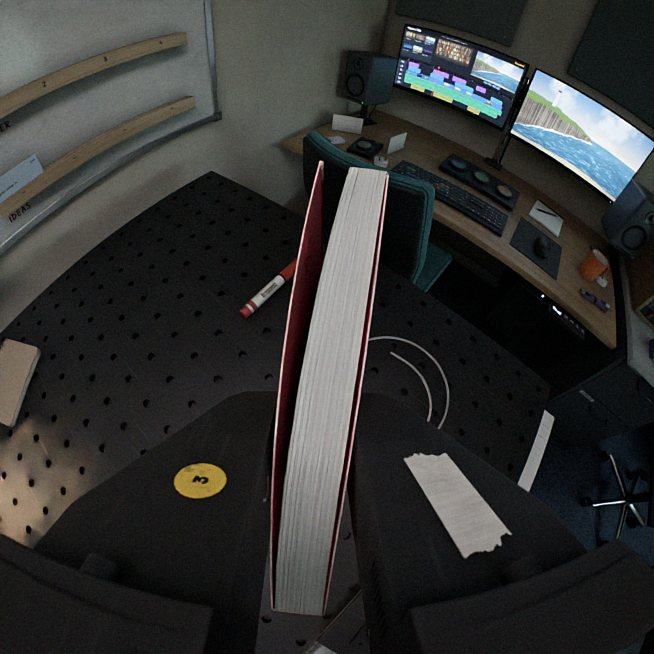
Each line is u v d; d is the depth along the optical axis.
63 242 0.583
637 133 0.548
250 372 0.405
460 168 0.981
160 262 0.498
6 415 0.294
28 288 0.540
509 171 1.143
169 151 0.719
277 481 0.074
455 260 1.791
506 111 0.859
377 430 0.070
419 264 0.806
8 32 0.193
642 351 0.645
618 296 0.862
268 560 0.273
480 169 1.007
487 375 0.428
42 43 0.255
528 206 0.981
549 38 0.627
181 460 0.054
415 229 0.648
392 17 0.933
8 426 0.294
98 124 0.477
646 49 0.401
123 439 0.329
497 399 0.407
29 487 0.256
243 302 0.465
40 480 0.267
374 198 0.090
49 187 0.461
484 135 1.143
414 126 1.265
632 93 0.539
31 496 0.250
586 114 0.646
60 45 0.285
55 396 0.340
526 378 0.429
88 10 0.275
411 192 0.561
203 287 0.475
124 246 0.516
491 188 0.954
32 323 0.400
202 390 0.384
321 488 0.067
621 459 1.105
